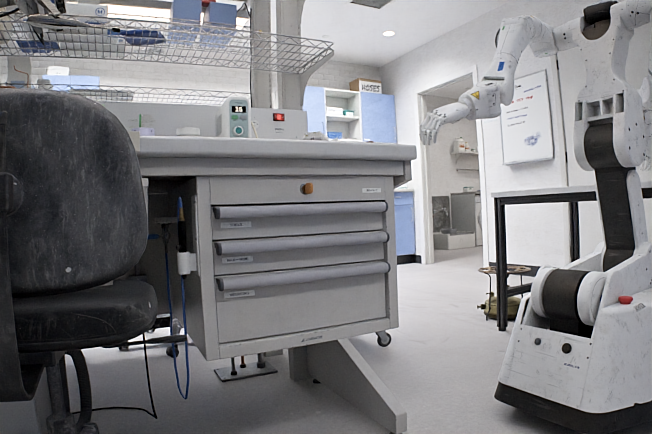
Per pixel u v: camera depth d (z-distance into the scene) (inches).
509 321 94.88
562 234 140.25
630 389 39.99
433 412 53.53
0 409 34.19
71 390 60.87
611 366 40.45
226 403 58.62
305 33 183.93
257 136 59.32
